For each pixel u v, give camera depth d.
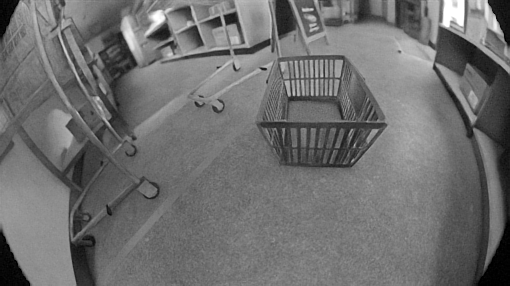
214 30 1.556
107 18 4.010
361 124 0.272
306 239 0.322
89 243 0.324
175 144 0.712
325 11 2.488
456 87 0.397
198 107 0.916
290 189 0.434
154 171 0.612
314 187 0.418
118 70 6.444
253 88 0.918
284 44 1.549
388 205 0.305
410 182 0.316
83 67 0.457
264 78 0.988
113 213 0.475
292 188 0.435
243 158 0.558
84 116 0.615
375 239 0.260
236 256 0.326
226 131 0.688
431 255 0.141
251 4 1.190
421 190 0.281
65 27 0.259
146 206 0.484
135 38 3.141
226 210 0.429
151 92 1.511
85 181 0.692
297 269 0.273
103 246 0.353
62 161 0.577
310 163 0.449
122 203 0.510
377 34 1.554
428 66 0.743
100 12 3.130
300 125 0.319
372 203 0.329
